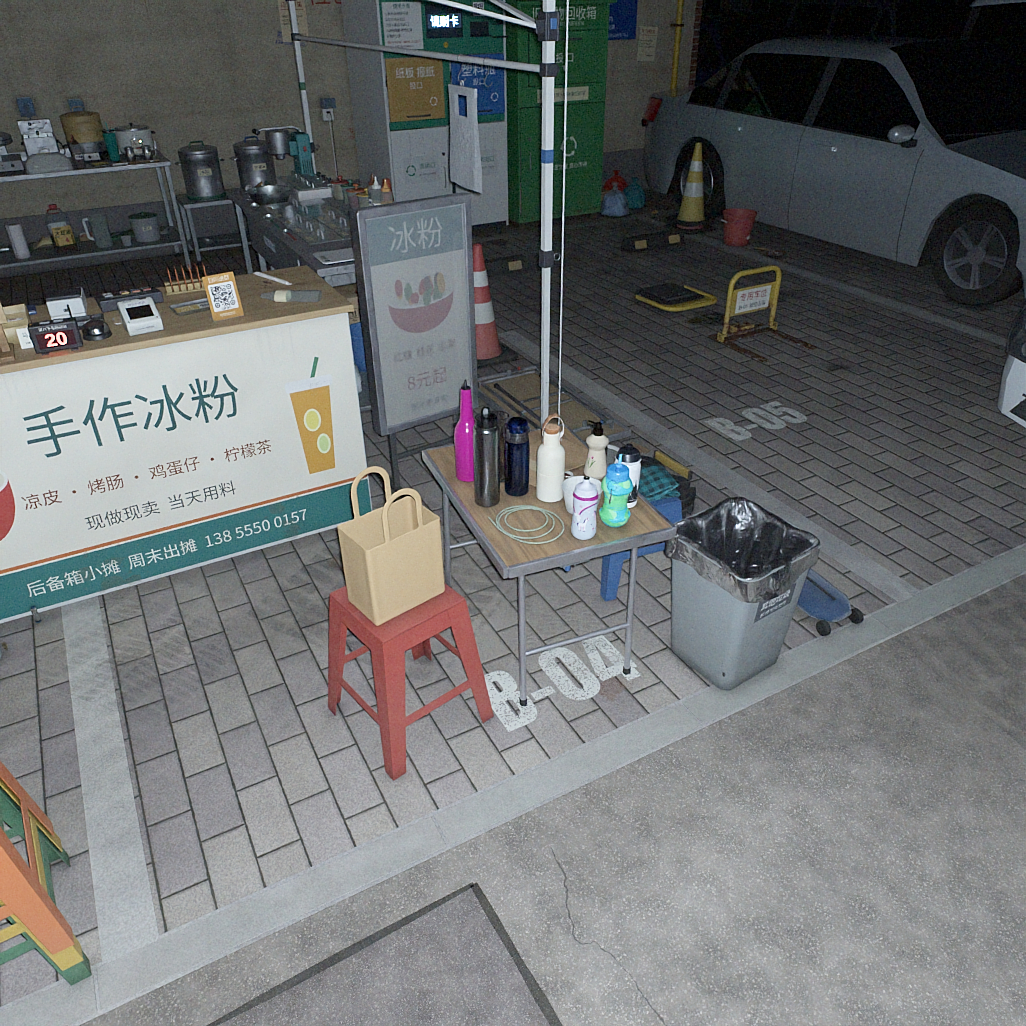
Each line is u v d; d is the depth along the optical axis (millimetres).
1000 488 3419
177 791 2163
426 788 2163
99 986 1735
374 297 2950
